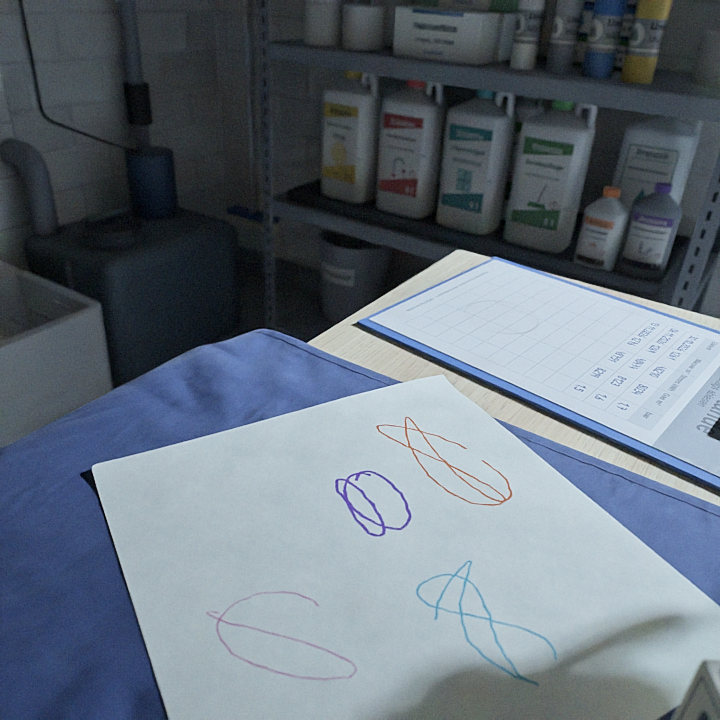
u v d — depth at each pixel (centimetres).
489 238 172.7
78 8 193.4
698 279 136.3
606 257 153.2
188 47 230.5
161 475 39.1
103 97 209.5
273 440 42.5
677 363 53.6
